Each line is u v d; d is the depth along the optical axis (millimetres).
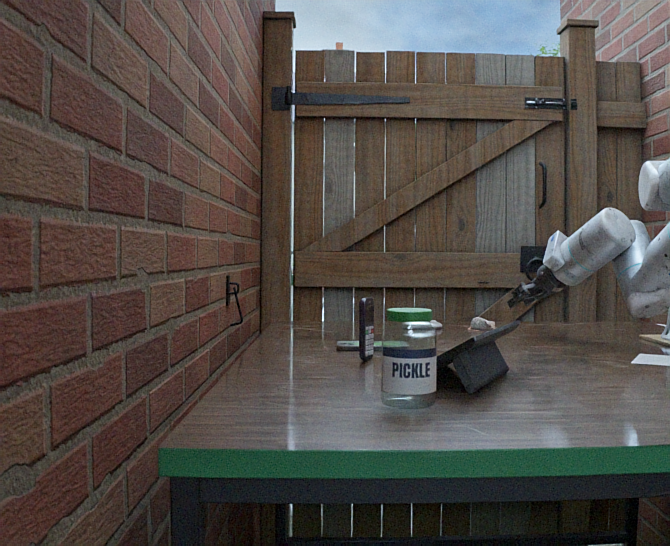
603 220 1420
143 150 889
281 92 2268
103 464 735
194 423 803
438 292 2310
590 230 1449
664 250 1318
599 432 766
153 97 932
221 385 1039
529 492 717
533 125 2288
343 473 703
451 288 2311
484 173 2308
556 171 2312
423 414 861
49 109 588
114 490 771
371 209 2283
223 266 1541
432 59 2300
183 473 700
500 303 2294
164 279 1009
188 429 775
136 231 863
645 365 1233
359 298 2306
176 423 1085
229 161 1611
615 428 783
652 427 784
